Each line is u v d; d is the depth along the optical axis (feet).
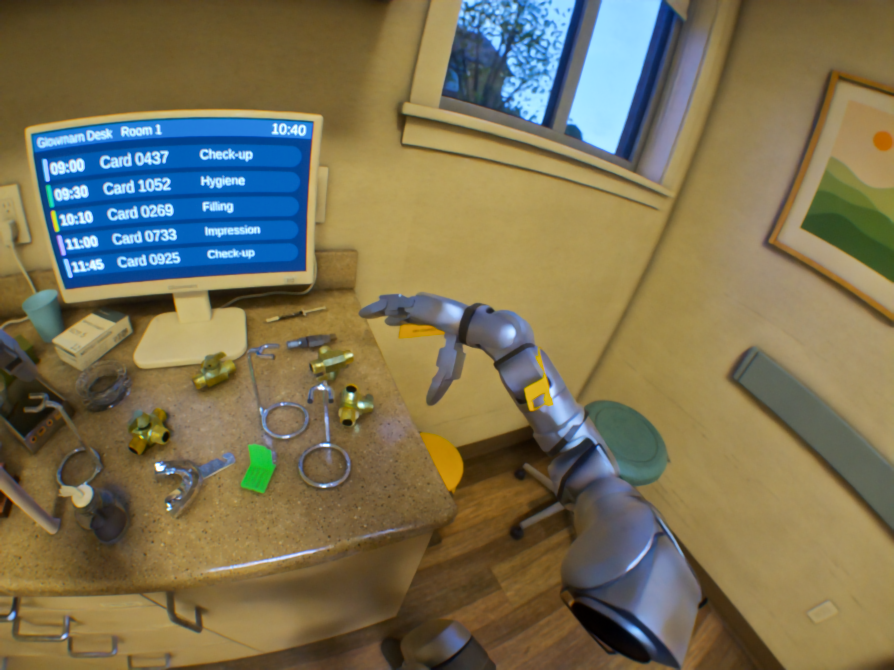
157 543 0.761
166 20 0.974
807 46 1.795
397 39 1.605
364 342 1.946
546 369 1.145
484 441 4.916
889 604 1.261
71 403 0.996
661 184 3.355
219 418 1.253
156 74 1.118
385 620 2.819
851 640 1.473
